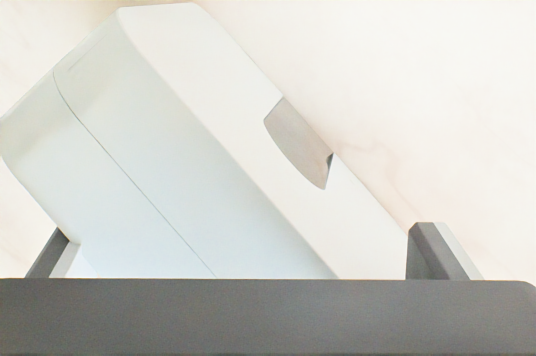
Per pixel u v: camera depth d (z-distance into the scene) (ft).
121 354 0.418
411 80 0.974
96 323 0.442
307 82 0.983
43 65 1.008
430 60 0.972
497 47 0.966
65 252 0.615
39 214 1.010
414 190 0.975
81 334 0.433
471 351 0.430
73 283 0.480
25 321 0.442
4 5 1.011
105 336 0.432
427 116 0.973
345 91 0.980
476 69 0.968
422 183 0.974
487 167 0.968
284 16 0.985
